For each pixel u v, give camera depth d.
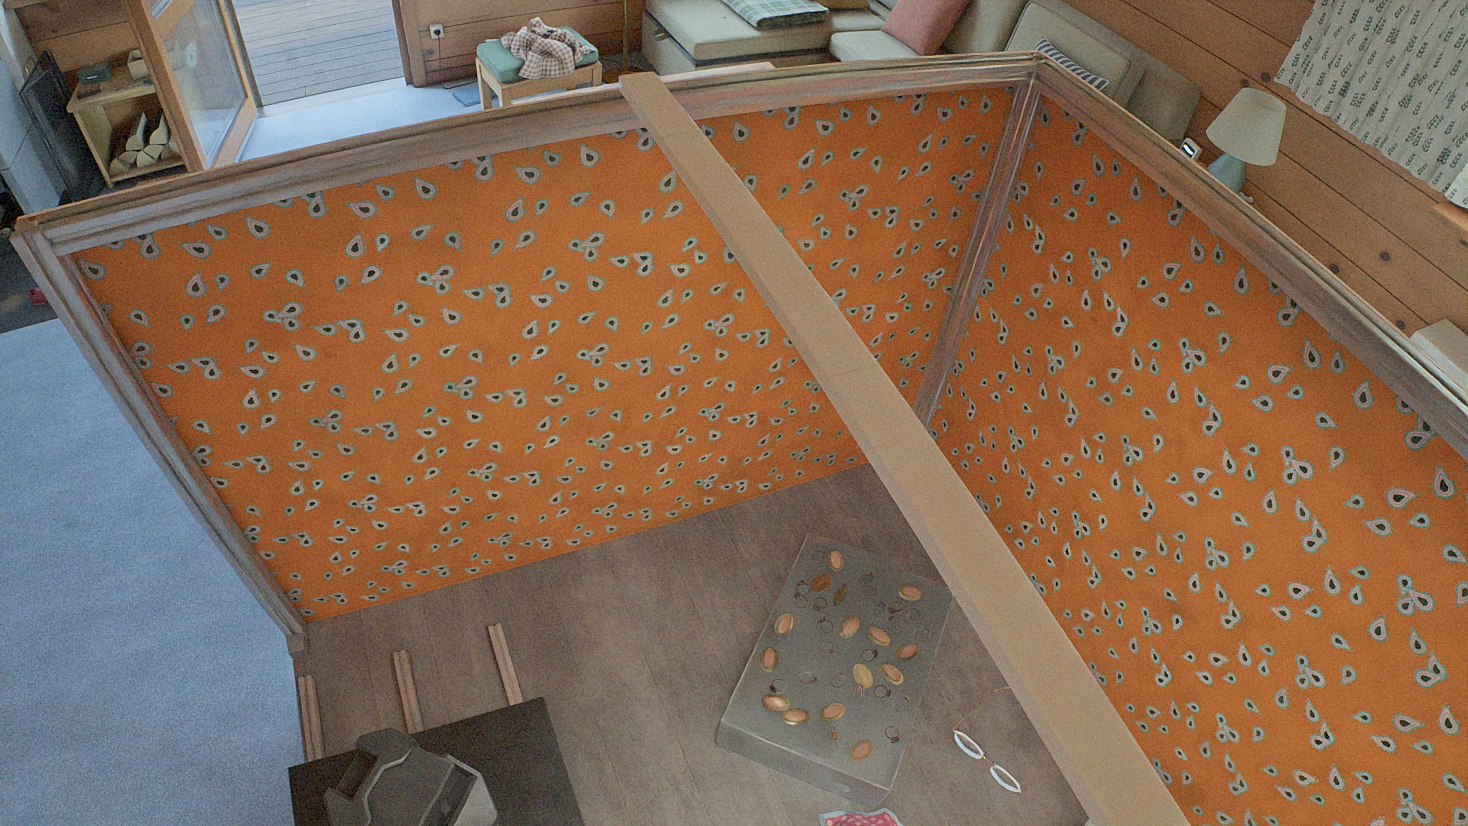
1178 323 0.822
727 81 0.780
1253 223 0.679
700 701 1.138
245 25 4.647
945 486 0.433
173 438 0.817
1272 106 2.437
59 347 2.619
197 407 0.815
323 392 0.875
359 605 1.190
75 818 1.579
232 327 0.766
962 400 1.275
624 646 1.191
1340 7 2.074
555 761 1.039
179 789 1.660
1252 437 0.759
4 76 2.781
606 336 0.988
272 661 1.909
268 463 0.915
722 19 3.711
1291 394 0.702
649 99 0.710
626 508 1.268
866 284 1.100
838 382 0.482
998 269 1.106
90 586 1.993
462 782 1.008
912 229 1.054
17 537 2.073
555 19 4.062
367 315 0.827
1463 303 2.112
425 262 0.811
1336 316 0.618
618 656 1.179
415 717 1.069
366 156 0.671
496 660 1.160
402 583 1.191
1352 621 0.678
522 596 1.236
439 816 0.829
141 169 3.365
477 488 1.099
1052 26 3.021
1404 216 2.227
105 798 1.621
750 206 0.600
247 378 0.818
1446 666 0.590
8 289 2.826
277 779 1.708
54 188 3.121
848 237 1.021
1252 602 0.797
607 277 0.922
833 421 1.312
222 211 0.647
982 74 0.864
